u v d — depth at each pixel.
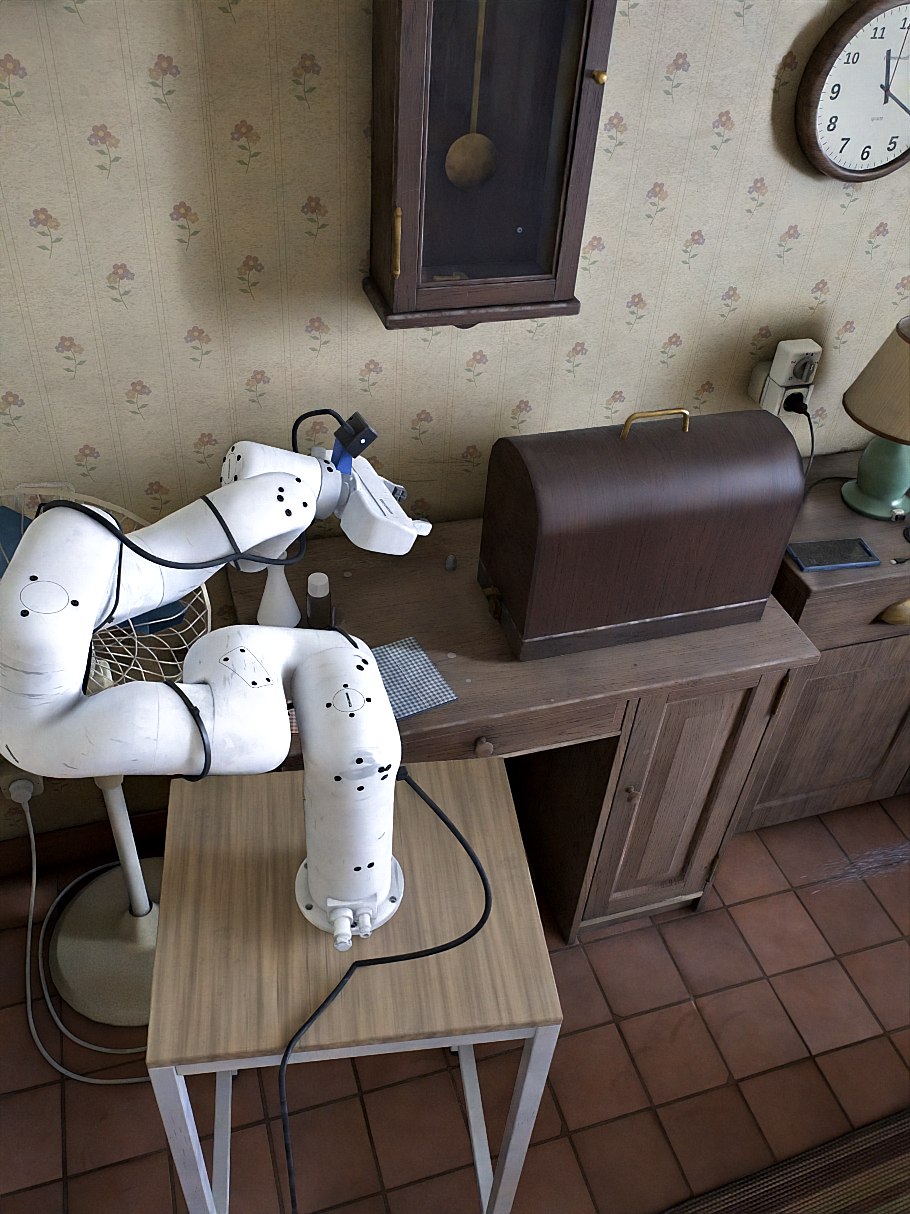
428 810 1.271
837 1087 1.842
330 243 1.436
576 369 1.702
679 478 1.432
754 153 1.546
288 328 1.499
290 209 1.389
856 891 2.169
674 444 1.454
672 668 1.554
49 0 1.156
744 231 1.629
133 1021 1.834
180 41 1.221
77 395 1.466
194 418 1.546
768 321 1.759
